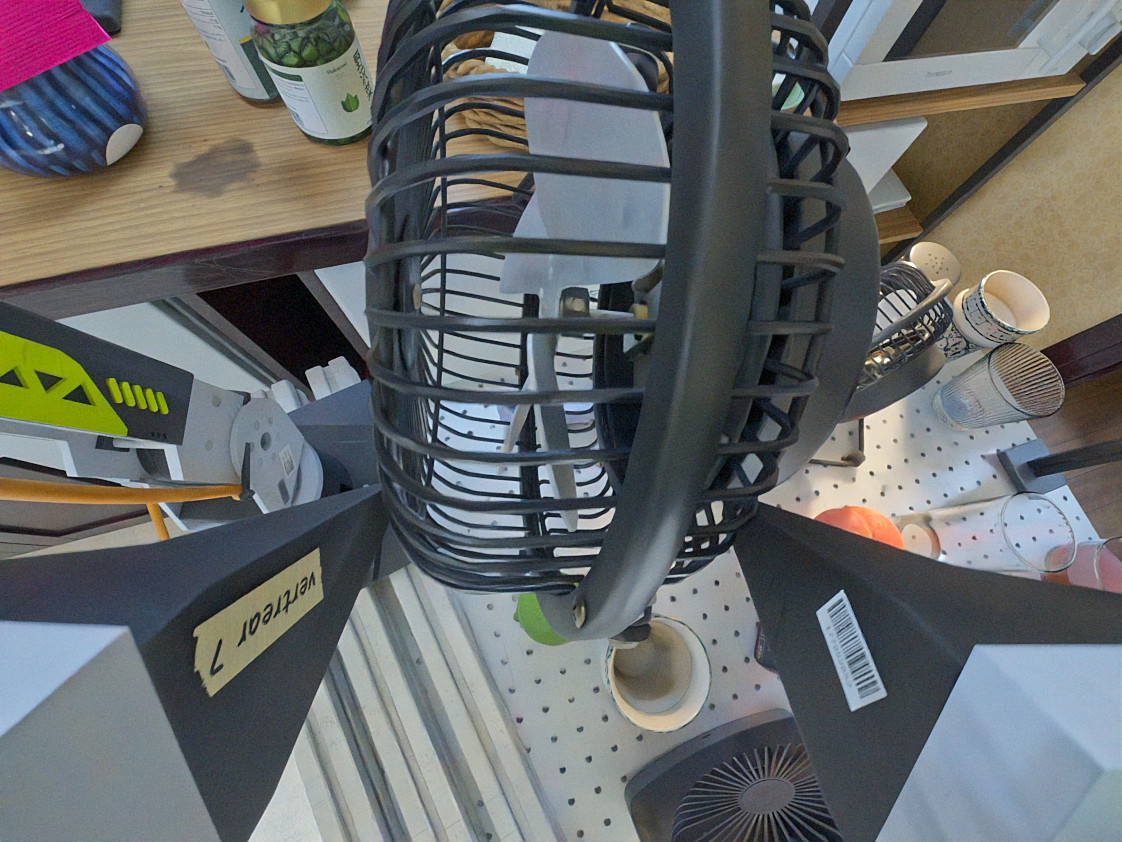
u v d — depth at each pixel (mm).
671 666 378
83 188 372
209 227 370
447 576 87
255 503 301
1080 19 577
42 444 576
